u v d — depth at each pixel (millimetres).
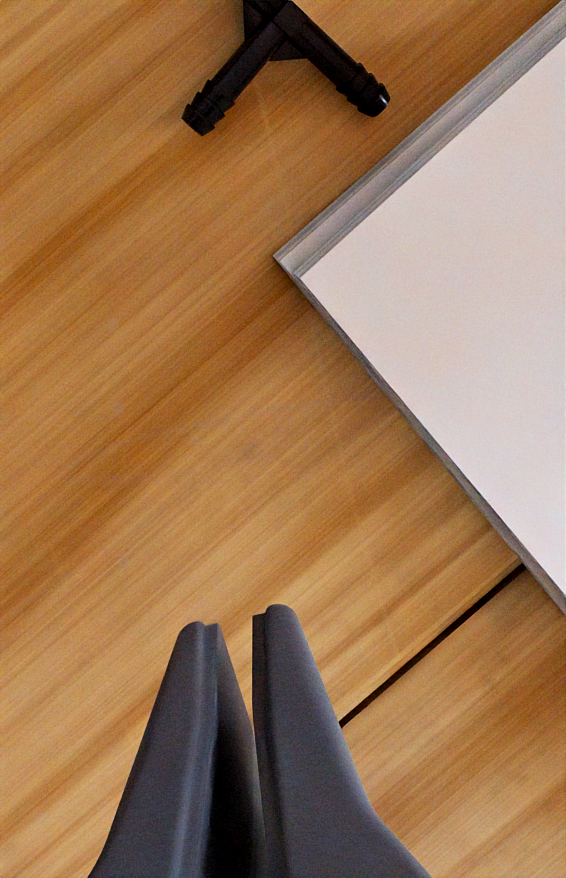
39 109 316
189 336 333
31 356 328
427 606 357
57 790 352
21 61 314
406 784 367
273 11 315
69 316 327
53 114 317
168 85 320
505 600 362
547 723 370
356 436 345
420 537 353
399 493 349
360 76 321
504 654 363
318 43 318
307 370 339
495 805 372
